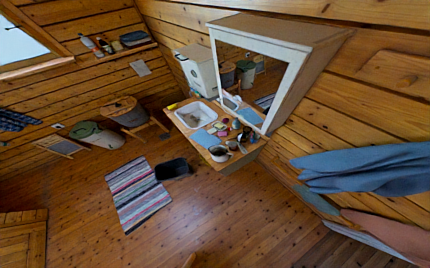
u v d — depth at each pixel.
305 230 1.295
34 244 1.363
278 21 0.407
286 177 1.351
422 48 0.266
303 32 0.336
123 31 1.367
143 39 1.350
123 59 1.557
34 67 1.217
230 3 0.516
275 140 0.994
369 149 0.405
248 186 1.594
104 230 1.463
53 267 1.314
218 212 1.460
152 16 1.155
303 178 0.772
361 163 0.421
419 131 0.354
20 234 1.336
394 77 0.311
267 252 1.227
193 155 1.927
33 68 1.204
